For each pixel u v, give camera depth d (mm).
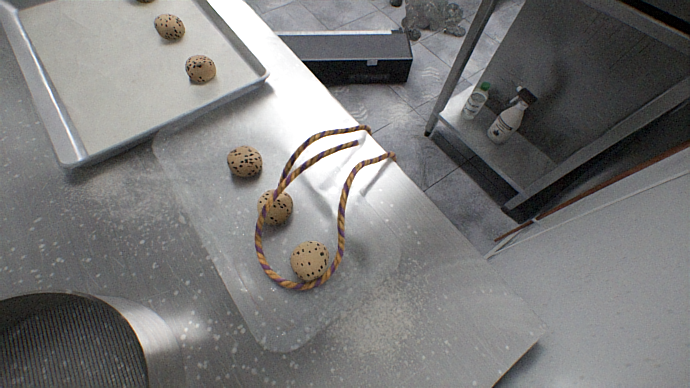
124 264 341
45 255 345
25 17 529
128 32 520
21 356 299
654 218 443
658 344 232
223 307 321
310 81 479
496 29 1964
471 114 1314
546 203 1383
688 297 256
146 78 472
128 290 328
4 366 288
